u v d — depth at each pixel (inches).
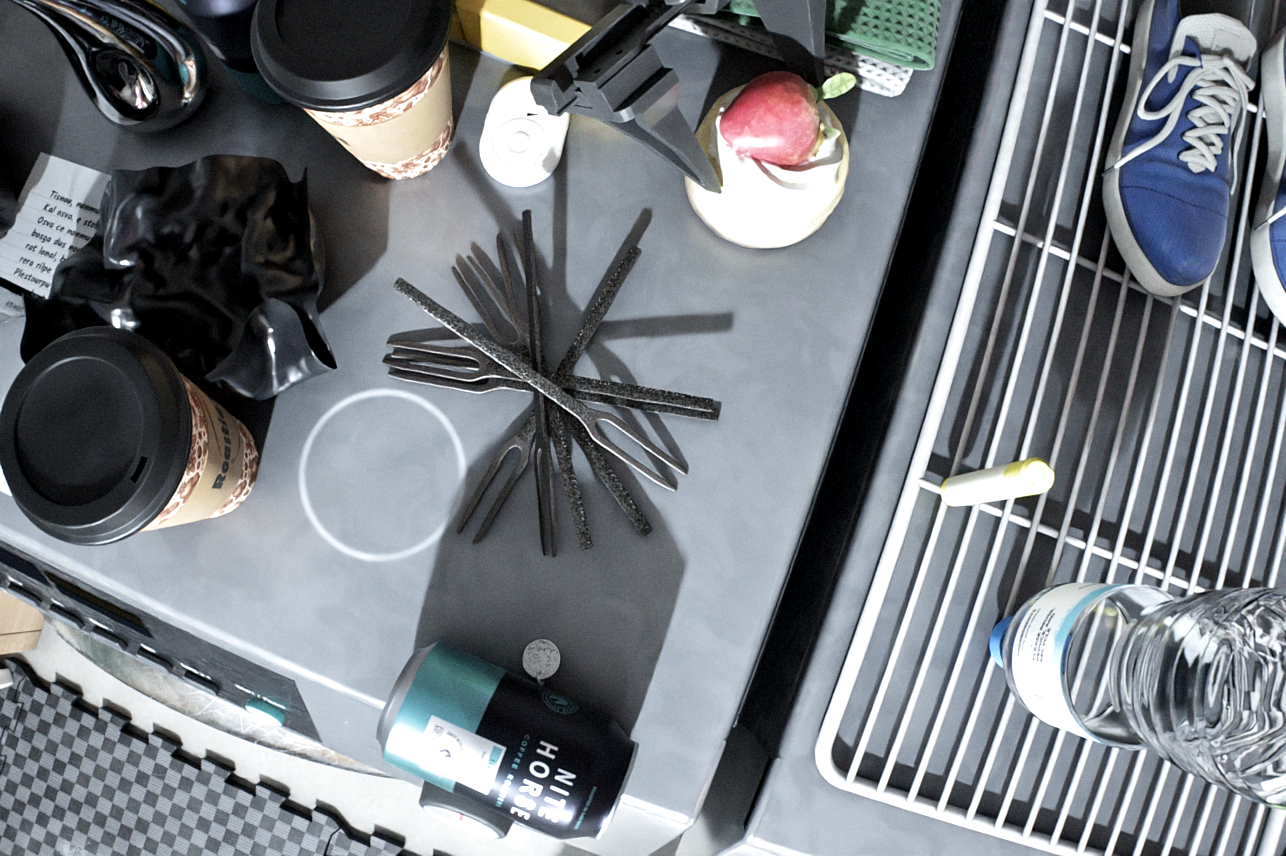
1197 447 16.02
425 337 16.66
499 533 16.17
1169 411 16.52
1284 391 16.59
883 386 18.19
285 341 14.98
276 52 12.53
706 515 16.23
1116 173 16.12
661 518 16.22
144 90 15.60
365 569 16.07
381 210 17.00
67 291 15.89
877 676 15.83
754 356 16.63
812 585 18.10
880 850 15.38
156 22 14.93
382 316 16.71
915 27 16.16
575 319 16.71
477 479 16.30
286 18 12.75
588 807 13.43
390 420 16.44
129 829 50.99
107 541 11.92
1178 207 15.29
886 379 18.14
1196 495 16.29
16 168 17.17
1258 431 16.47
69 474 11.80
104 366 11.97
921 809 15.21
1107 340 16.71
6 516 16.15
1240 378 16.19
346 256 16.87
